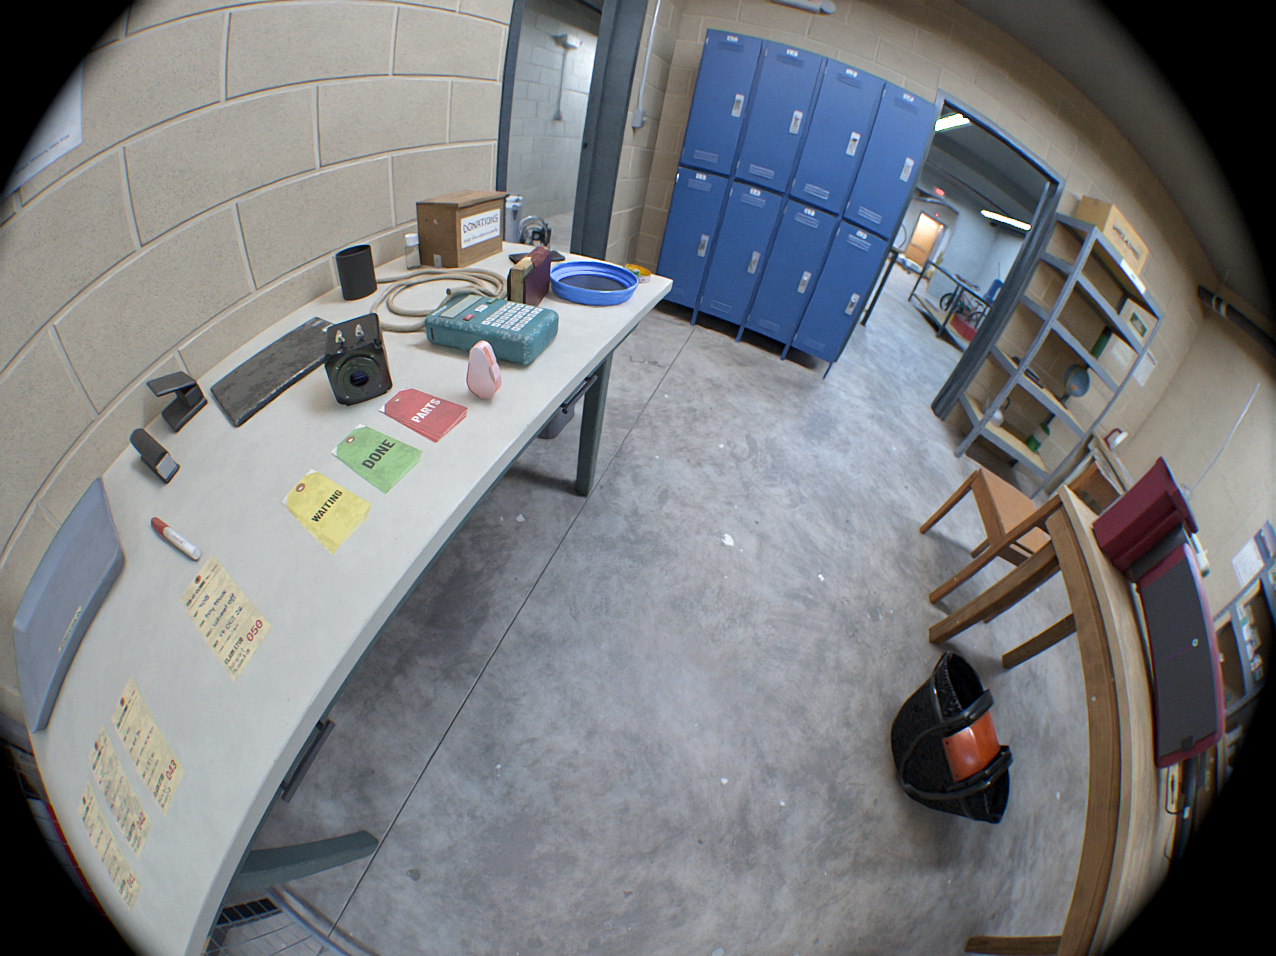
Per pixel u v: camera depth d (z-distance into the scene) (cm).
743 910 51.9
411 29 37.7
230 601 23.6
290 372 44.0
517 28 58.9
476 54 57.3
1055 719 77.9
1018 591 75.7
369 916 36.8
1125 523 38.4
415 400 44.8
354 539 31.4
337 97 37.9
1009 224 429.6
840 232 156.3
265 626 23.5
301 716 20.0
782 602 115.4
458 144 75.8
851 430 187.4
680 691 93.7
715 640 104.7
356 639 25.8
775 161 144.8
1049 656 101.6
